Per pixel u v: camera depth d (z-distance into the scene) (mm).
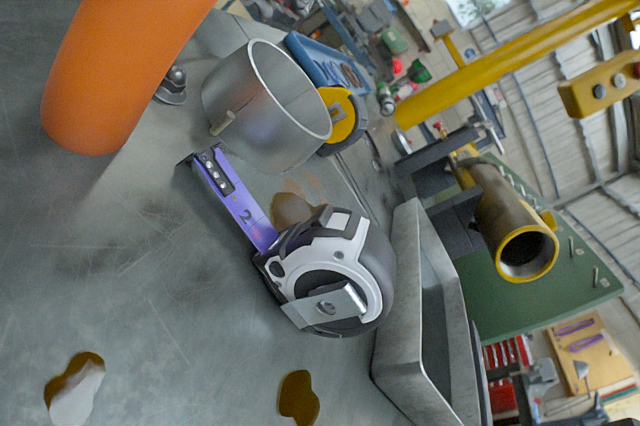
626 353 1424
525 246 376
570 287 409
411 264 283
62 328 62
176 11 61
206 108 167
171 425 76
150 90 87
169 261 108
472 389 287
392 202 470
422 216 452
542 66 2757
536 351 2079
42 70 80
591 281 383
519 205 351
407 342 194
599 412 863
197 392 91
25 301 56
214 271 126
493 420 1723
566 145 3074
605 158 2926
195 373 95
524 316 435
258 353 125
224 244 139
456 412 273
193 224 127
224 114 156
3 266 53
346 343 188
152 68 76
